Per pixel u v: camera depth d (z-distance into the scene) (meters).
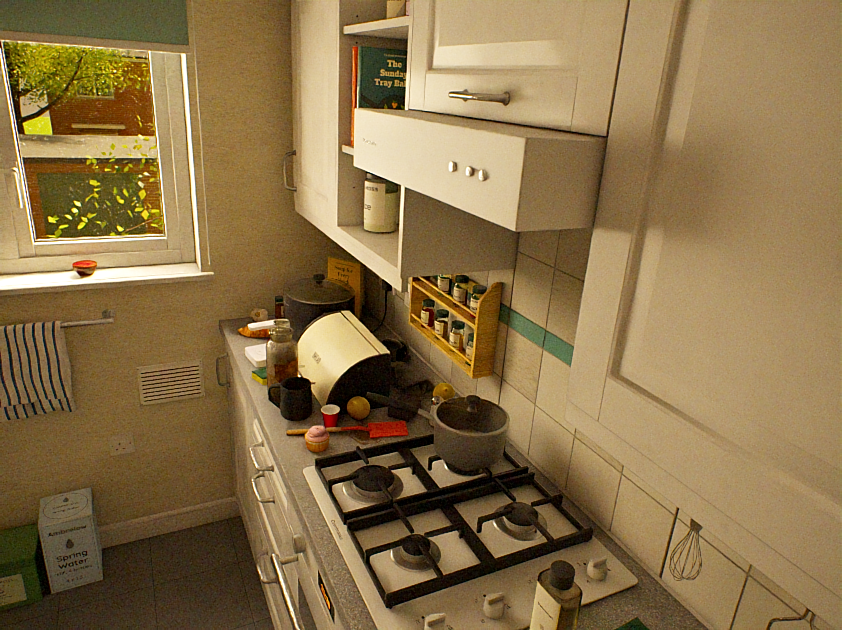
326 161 1.807
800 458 0.577
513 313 1.544
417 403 1.725
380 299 2.373
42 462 2.189
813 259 0.544
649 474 0.756
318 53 1.757
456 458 1.404
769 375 0.594
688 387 0.685
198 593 2.211
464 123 0.905
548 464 1.476
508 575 1.162
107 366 2.172
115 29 1.823
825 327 0.541
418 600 1.093
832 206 0.525
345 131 1.680
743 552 0.645
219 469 2.512
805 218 0.546
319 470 1.412
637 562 1.223
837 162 0.517
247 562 2.366
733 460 0.640
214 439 2.455
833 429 0.544
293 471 1.438
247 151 2.127
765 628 0.981
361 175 1.745
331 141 1.730
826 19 0.513
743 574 1.008
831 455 0.548
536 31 0.860
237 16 1.969
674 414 0.707
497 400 1.659
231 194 2.154
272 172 2.189
